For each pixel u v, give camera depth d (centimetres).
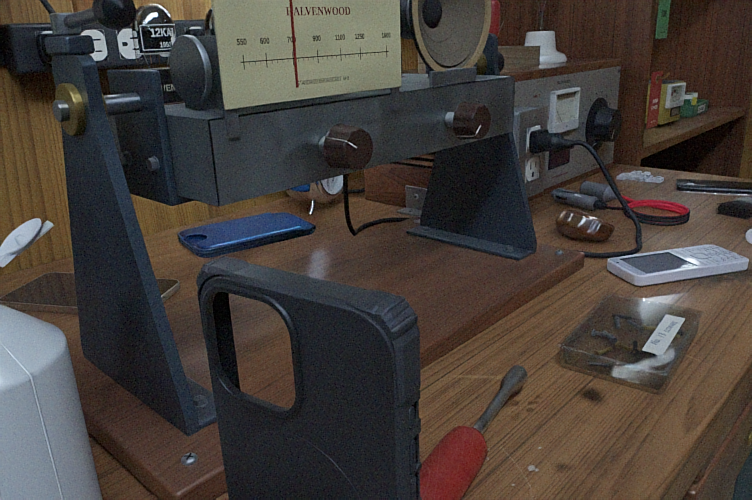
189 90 38.1
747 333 49.7
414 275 59.5
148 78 36.1
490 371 45.8
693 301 55.7
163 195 38.7
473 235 68.4
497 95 54.3
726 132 166.4
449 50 50.1
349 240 70.3
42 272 69.4
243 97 35.0
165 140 37.2
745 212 77.5
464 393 43.1
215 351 21.9
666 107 136.0
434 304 53.0
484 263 61.8
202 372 43.7
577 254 63.2
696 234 73.1
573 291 58.9
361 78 41.4
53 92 71.5
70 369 29.0
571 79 90.6
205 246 72.1
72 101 34.0
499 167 63.7
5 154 69.2
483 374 45.4
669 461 35.6
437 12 49.0
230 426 22.7
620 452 36.5
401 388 17.6
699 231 74.1
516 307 55.0
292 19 36.2
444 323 49.5
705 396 41.6
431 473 31.5
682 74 170.1
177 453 35.2
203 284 21.3
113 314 39.7
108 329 41.1
